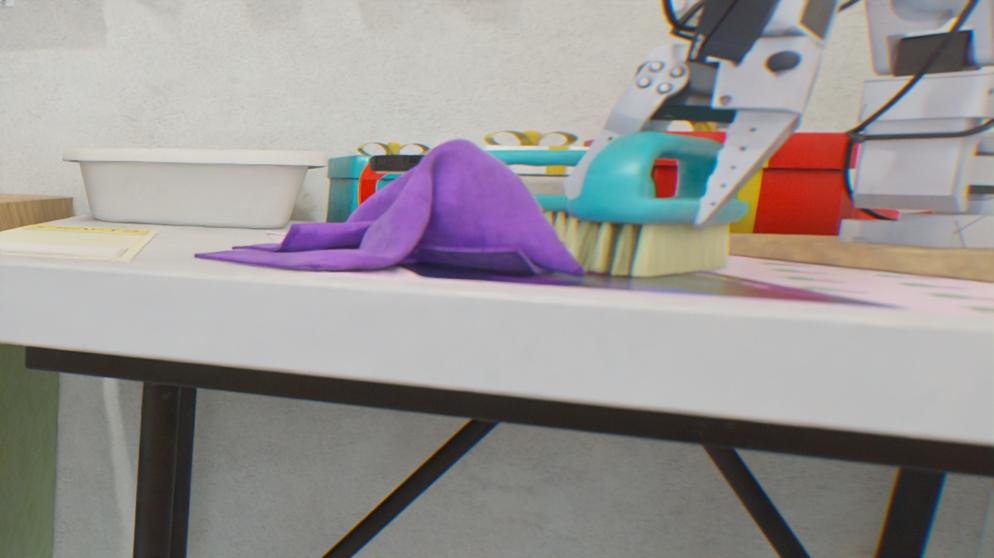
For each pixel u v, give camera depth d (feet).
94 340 1.155
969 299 1.049
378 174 1.684
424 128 2.674
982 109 1.399
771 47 1.161
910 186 1.488
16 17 3.096
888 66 1.526
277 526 3.015
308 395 1.246
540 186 2.584
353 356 1.039
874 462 1.022
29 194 3.173
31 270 1.174
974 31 1.398
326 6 2.725
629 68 2.463
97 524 3.261
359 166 2.257
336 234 1.335
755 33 1.144
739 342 0.899
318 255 1.158
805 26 1.136
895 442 1.011
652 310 0.923
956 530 2.345
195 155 2.127
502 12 2.556
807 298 0.997
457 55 2.614
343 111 2.750
